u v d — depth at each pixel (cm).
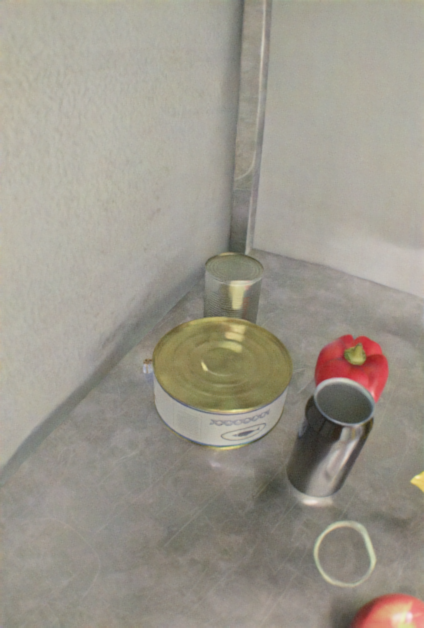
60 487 40.5
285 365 48.1
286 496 40.8
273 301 69.2
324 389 39.4
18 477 40.9
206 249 80.0
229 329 53.1
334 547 35.7
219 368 47.6
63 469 42.4
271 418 45.9
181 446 45.9
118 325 59.1
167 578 33.3
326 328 63.9
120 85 42.3
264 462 44.4
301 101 67.2
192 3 47.5
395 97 58.9
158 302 68.4
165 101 51.5
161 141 54.2
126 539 36.4
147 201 56.1
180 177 62.2
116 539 36.3
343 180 71.9
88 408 49.7
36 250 40.0
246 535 37.2
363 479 42.2
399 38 52.8
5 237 35.7
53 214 40.6
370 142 65.6
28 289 40.7
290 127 70.9
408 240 71.7
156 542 36.4
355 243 77.3
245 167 72.2
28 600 29.8
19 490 39.6
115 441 46.0
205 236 77.7
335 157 70.2
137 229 56.1
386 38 53.8
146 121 49.5
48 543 35.1
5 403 41.7
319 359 48.2
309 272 77.4
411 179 65.5
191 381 45.6
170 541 36.5
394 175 66.7
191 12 48.2
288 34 60.8
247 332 52.7
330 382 37.9
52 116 35.4
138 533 37.0
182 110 56.1
